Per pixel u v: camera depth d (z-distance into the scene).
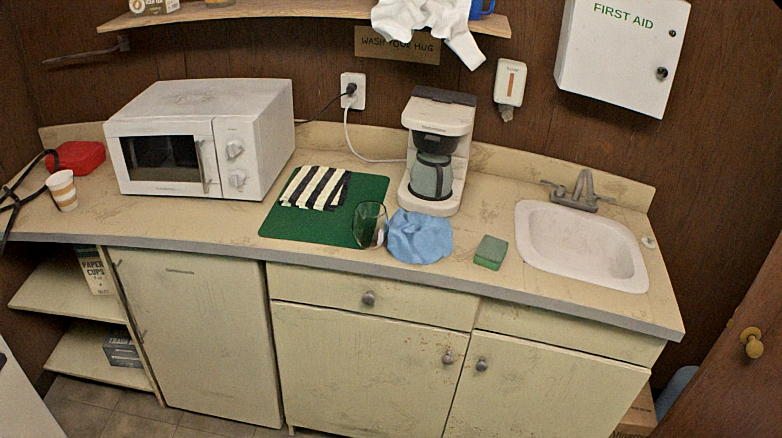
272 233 1.293
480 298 1.260
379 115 1.427
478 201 1.375
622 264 1.297
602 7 0.856
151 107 1.276
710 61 0.912
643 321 1.104
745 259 1.349
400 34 0.996
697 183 1.230
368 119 1.448
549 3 0.986
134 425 2.063
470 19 0.983
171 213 1.379
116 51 1.384
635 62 0.937
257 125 1.201
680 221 1.360
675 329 1.088
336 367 1.592
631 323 1.122
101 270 1.693
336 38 1.248
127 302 1.531
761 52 0.801
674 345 1.765
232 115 1.194
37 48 1.385
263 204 1.378
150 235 1.323
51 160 1.540
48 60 1.353
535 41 1.092
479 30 0.965
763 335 0.984
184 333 1.656
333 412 1.786
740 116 0.991
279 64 1.354
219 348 1.674
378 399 1.666
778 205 1.137
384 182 1.427
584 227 1.358
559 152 1.346
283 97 1.321
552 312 1.224
